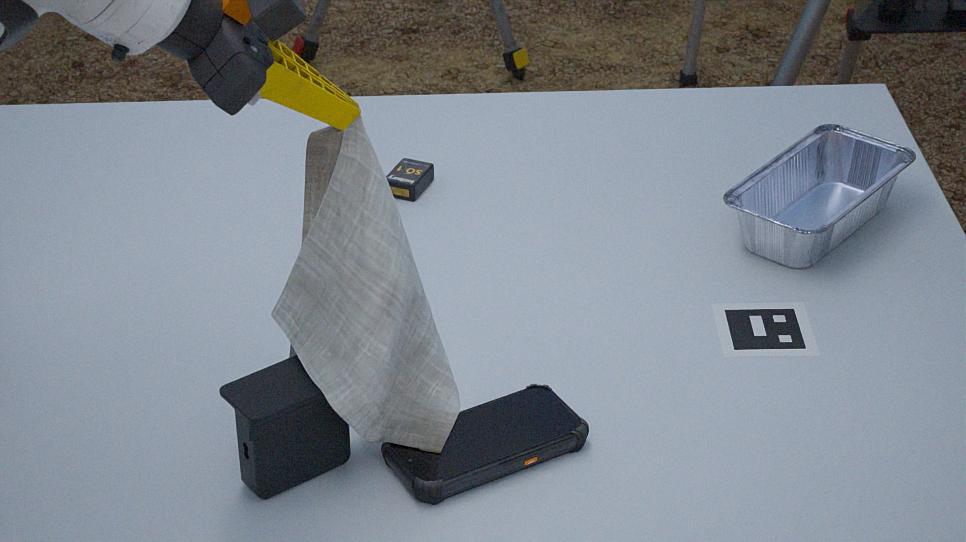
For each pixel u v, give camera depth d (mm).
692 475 1495
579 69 3863
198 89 3785
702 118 2041
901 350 1649
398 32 4026
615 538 1428
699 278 1754
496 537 1429
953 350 1649
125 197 1891
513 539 1427
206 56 1256
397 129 2020
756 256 1788
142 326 1685
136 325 1686
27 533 1434
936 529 1436
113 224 1844
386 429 1509
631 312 1703
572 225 1840
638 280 1751
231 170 1940
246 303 1718
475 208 1870
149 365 1631
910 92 3766
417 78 3828
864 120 2036
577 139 1999
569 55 3922
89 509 1459
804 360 1636
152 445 1531
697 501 1466
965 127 3632
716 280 1751
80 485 1486
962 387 1600
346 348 1435
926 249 1799
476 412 1534
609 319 1693
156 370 1625
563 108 2063
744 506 1461
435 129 2020
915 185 1909
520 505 1463
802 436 1540
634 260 1783
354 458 1515
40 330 1680
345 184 1396
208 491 1479
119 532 1435
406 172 1893
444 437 1501
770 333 1672
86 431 1548
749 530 1436
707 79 3821
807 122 2032
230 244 1810
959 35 4006
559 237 1820
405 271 1437
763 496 1472
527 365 1630
